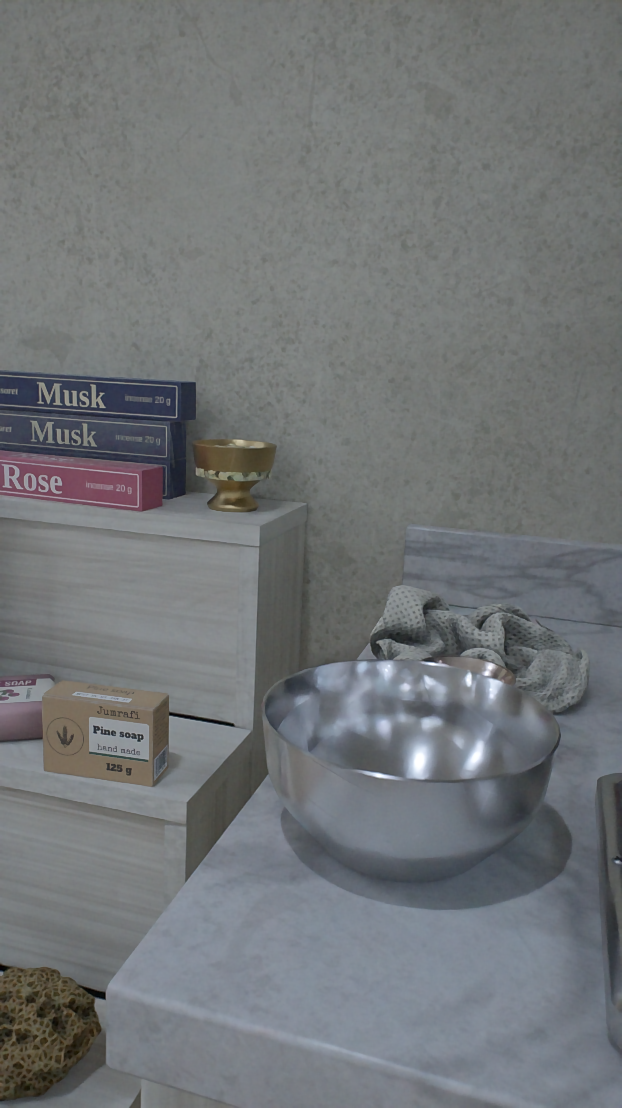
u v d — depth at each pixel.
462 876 0.363
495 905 0.345
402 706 0.443
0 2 0.804
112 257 0.823
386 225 0.743
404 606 0.609
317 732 0.427
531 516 0.757
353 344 0.772
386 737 0.440
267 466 0.741
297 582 0.813
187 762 0.666
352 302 0.765
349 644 0.833
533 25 0.680
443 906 0.343
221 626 0.725
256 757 0.751
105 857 0.643
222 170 0.775
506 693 0.414
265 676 0.750
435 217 0.730
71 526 0.748
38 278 0.851
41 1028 0.568
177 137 0.781
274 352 0.795
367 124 0.731
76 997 0.590
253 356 0.802
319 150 0.746
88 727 0.625
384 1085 0.266
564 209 0.699
